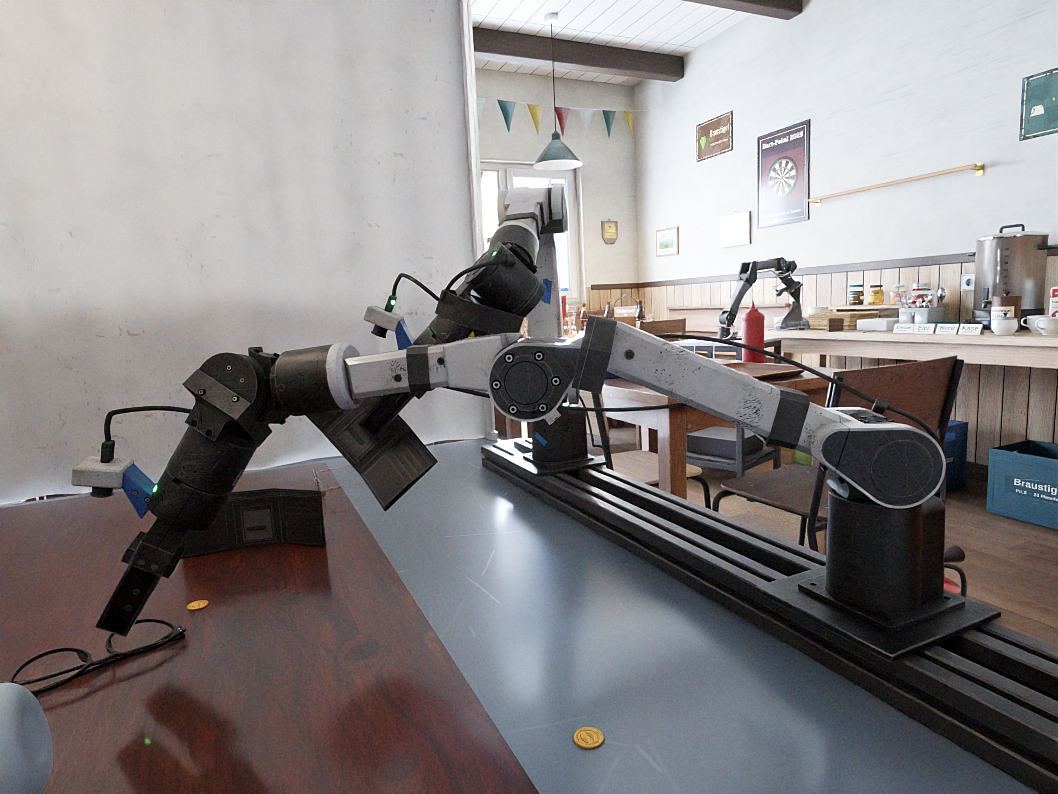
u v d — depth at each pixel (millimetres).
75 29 1094
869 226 3692
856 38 3648
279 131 1257
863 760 408
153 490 546
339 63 1280
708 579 643
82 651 559
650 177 5541
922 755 410
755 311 2284
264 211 1252
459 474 1162
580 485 913
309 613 646
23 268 1099
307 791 404
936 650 457
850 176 3772
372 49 1306
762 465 3767
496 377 489
